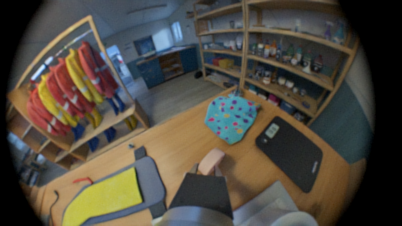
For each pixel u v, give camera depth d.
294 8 0.351
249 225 0.084
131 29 2.679
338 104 0.226
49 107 0.419
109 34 2.187
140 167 0.234
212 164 0.164
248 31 0.845
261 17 0.772
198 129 0.314
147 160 0.250
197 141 0.281
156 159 0.257
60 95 0.501
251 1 0.535
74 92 0.615
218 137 0.277
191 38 2.628
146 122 1.530
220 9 0.911
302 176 0.110
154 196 0.172
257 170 0.179
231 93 0.416
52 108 0.452
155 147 0.289
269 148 0.194
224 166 0.210
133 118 1.547
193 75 2.991
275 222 0.052
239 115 0.294
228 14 1.190
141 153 0.267
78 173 0.217
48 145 0.633
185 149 0.268
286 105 0.942
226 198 0.074
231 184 0.174
